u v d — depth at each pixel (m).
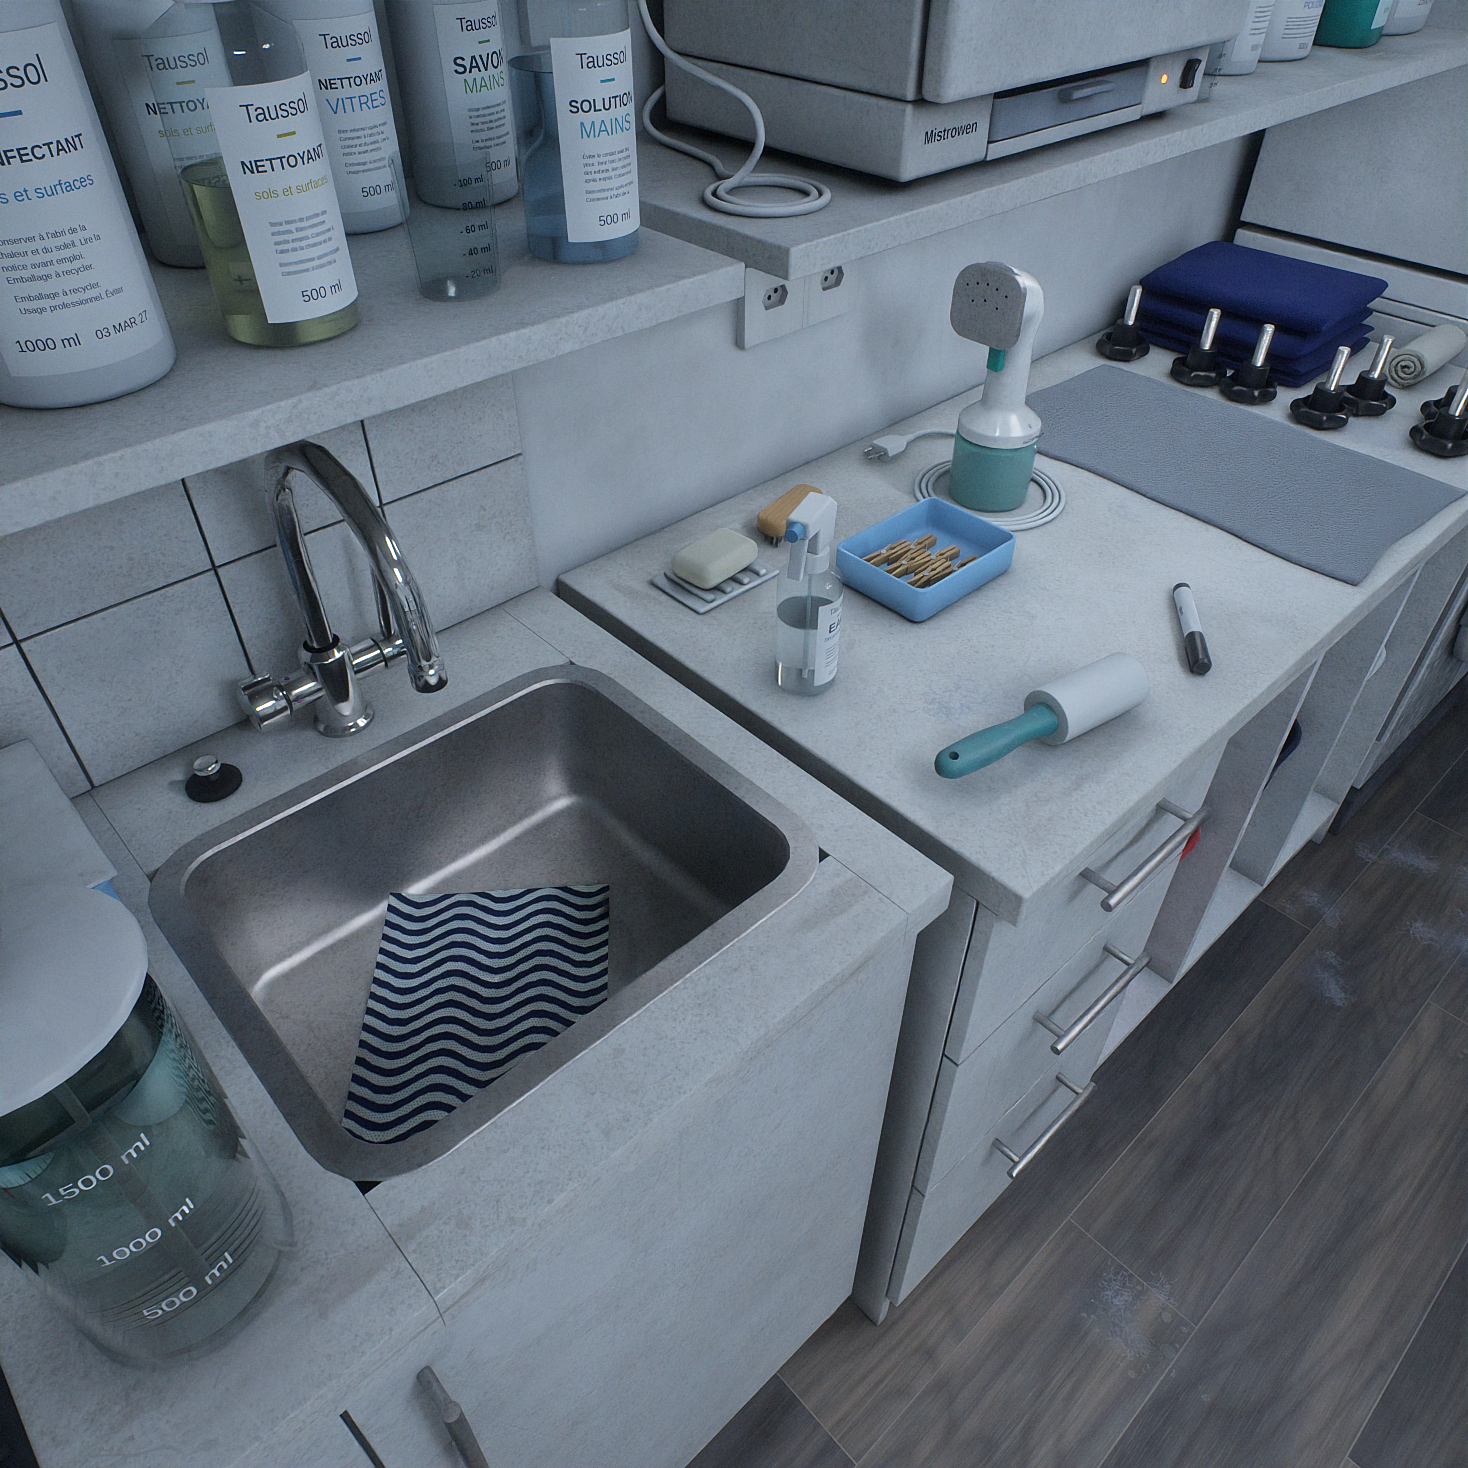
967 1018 0.946
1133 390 1.490
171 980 0.751
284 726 0.955
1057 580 1.138
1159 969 1.711
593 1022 0.726
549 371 1.013
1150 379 1.517
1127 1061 1.724
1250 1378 1.378
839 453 1.354
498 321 0.607
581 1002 0.923
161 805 0.880
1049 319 1.561
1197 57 0.966
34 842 0.728
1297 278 1.552
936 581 1.121
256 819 0.867
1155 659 1.035
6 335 0.491
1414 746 2.250
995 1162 1.331
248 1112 0.676
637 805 1.037
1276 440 1.377
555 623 1.075
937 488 1.287
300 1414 0.555
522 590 1.110
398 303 0.628
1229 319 1.532
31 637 0.802
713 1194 0.864
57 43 0.454
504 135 0.757
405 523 0.975
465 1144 0.661
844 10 0.757
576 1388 0.866
